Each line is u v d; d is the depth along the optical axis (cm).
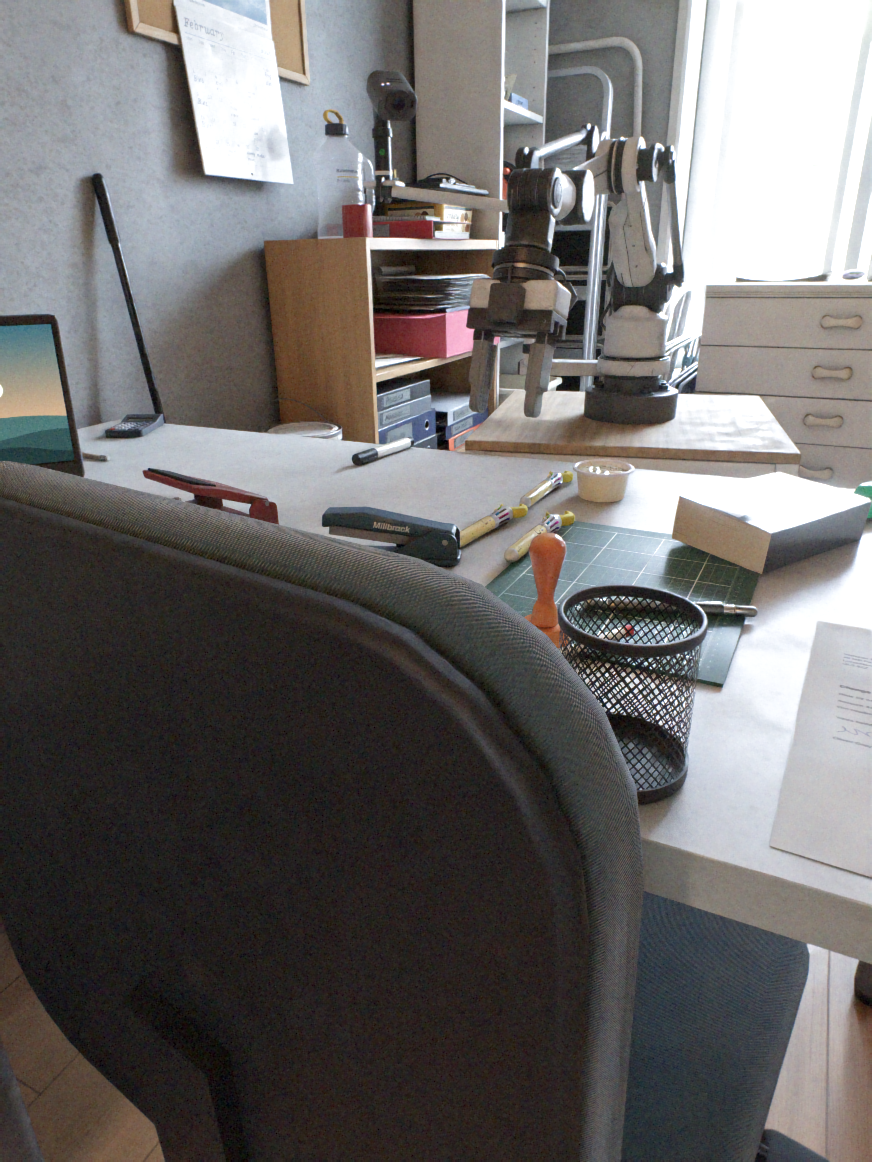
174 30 149.2
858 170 257.7
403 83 119.8
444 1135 25.9
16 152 126.1
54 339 98.1
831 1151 93.4
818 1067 103.0
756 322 232.0
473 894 20.8
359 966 25.5
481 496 97.2
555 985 20.1
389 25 216.2
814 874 37.4
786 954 66.4
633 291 123.9
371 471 109.6
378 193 128.2
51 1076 103.9
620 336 126.4
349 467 111.9
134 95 144.6
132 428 134.3
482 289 79.7
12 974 119.0
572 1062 21.3
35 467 33.7
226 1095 34.9
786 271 273.6
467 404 237.4
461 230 227.8
